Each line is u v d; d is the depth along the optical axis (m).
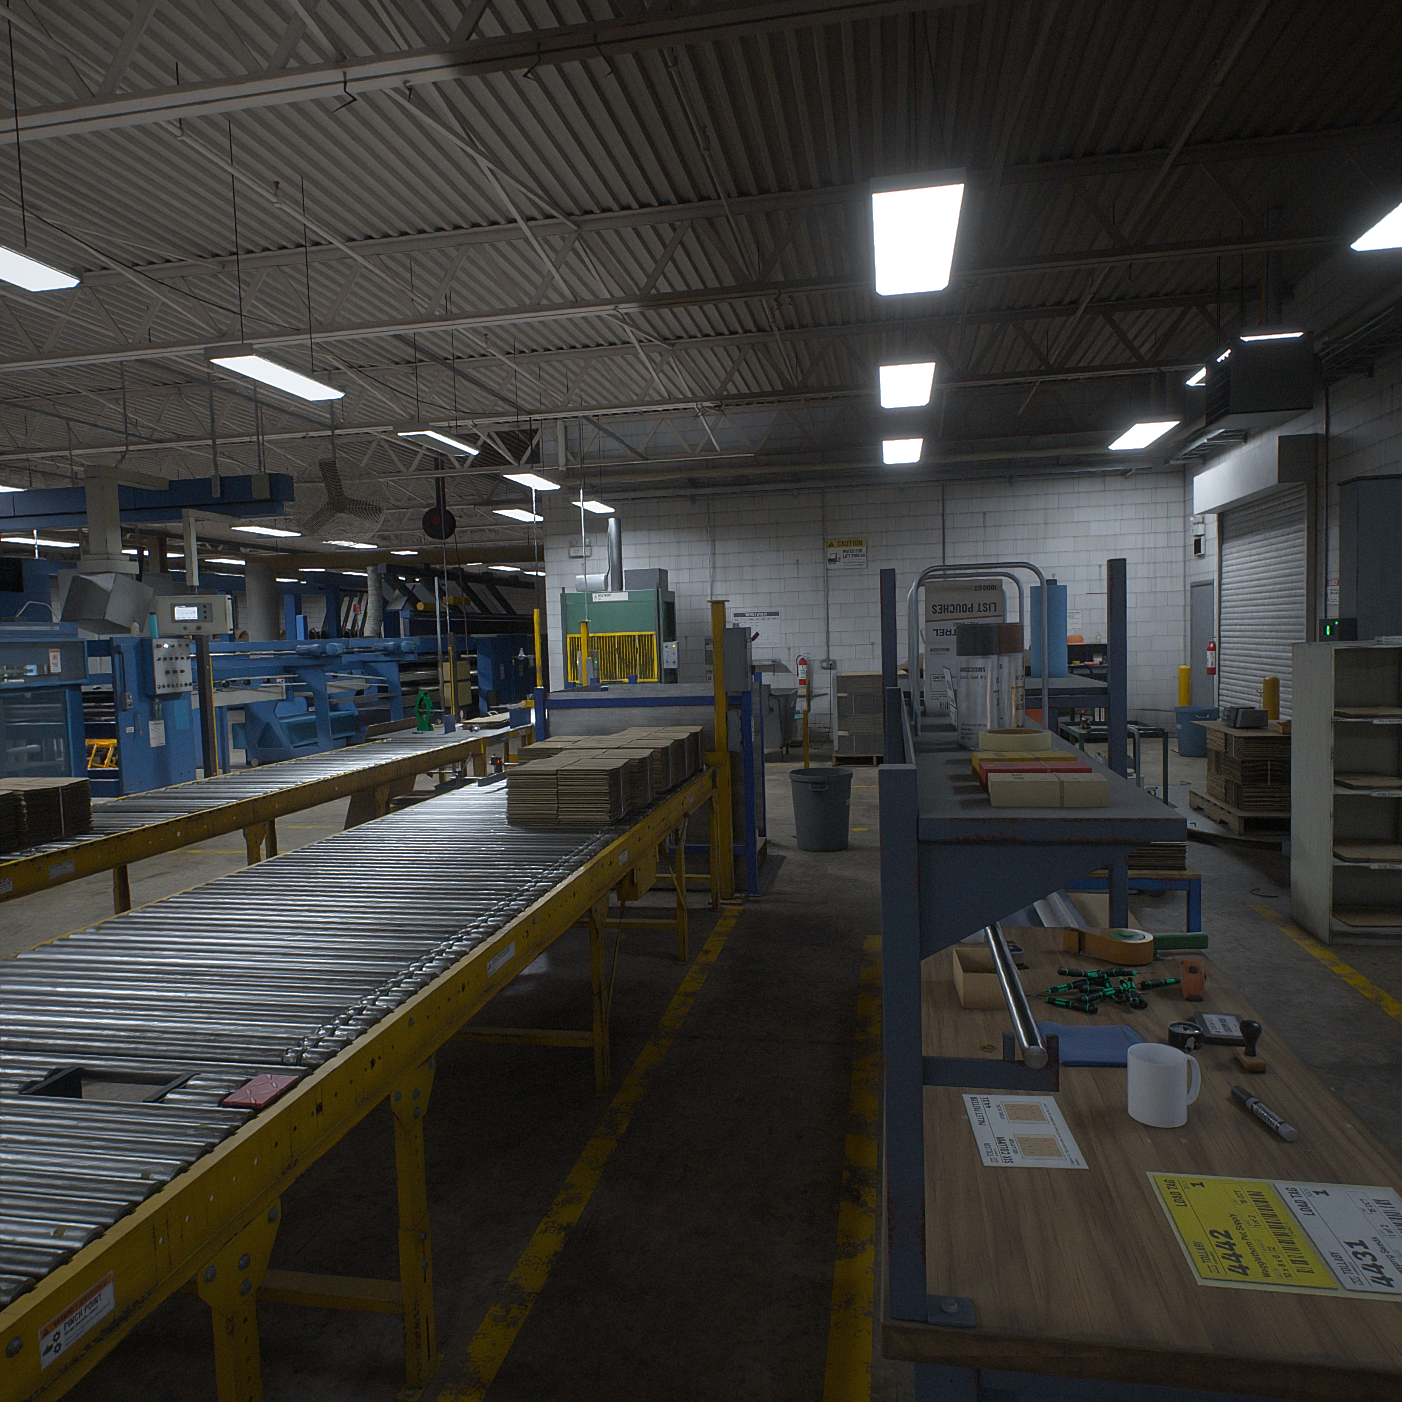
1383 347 7.874
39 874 4.037
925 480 14.001
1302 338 7.855
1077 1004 1.936
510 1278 2.604
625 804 4.475
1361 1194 1.290
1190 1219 1.248
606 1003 3.676
